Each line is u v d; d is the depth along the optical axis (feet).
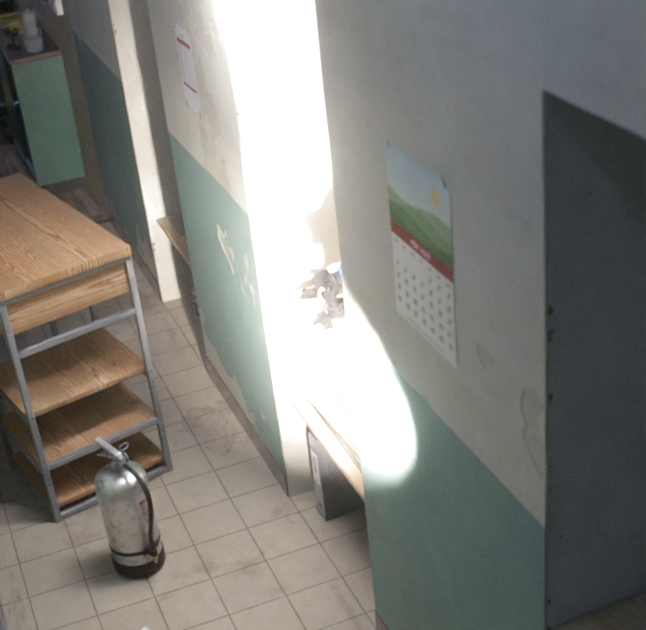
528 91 6.185
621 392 7.191
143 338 13.941
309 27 11.712
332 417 12.835
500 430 7.726
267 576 12.953
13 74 22.475
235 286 13.855
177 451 15.286
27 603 12.921
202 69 12.613
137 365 14.254
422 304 8.414
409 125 7.790
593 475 7.414
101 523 14.088
